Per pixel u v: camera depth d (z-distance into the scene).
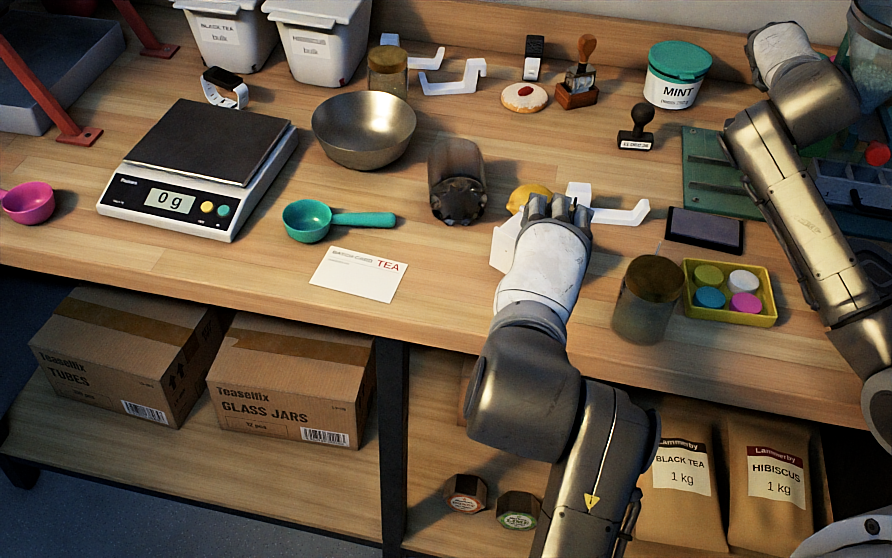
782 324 0.872
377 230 0.972
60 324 1.535
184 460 1.522
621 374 0.843
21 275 2.131
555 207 0.706
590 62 1.277
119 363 1.468
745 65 1.221
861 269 0.762
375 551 1.589
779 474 1.439
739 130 0.819
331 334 1.530
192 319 1.550
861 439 1.429
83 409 1.602
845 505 1.443
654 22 1.219
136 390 1.499
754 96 1.216
